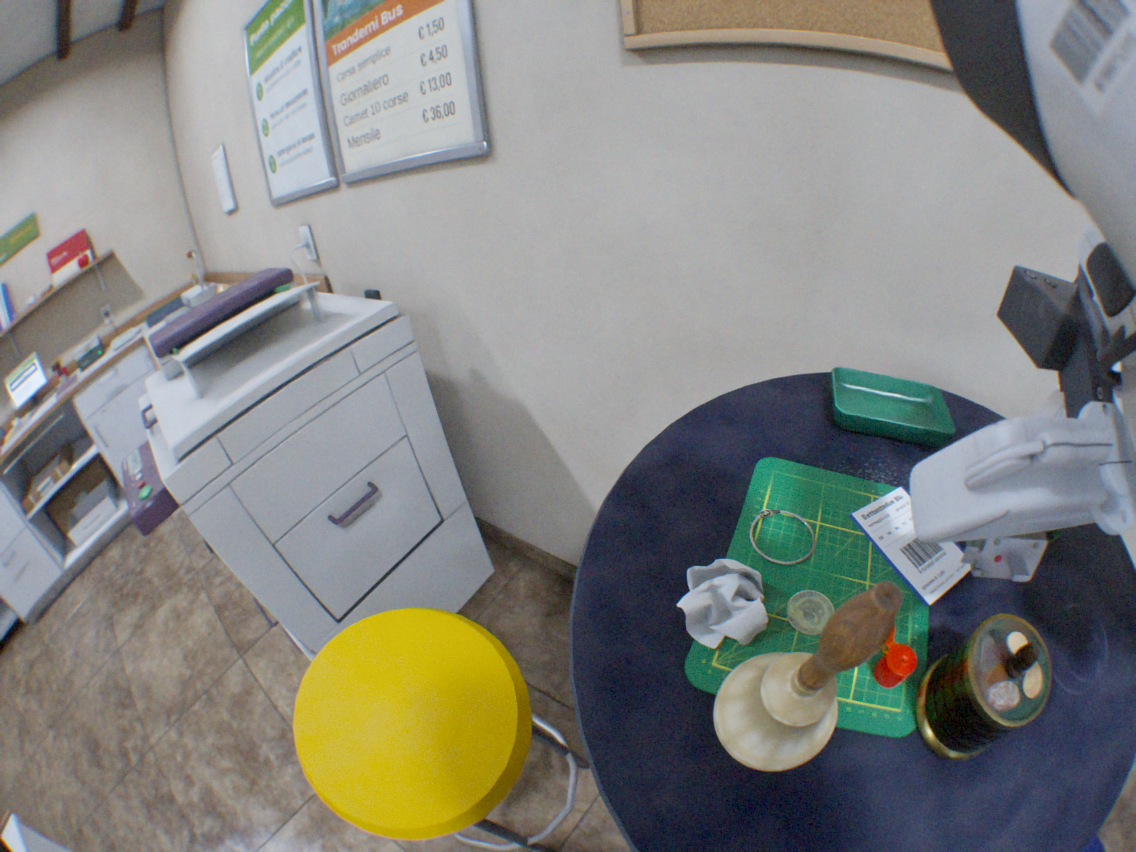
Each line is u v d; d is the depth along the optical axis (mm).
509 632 1281
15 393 1042
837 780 175
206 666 1088
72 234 1248
